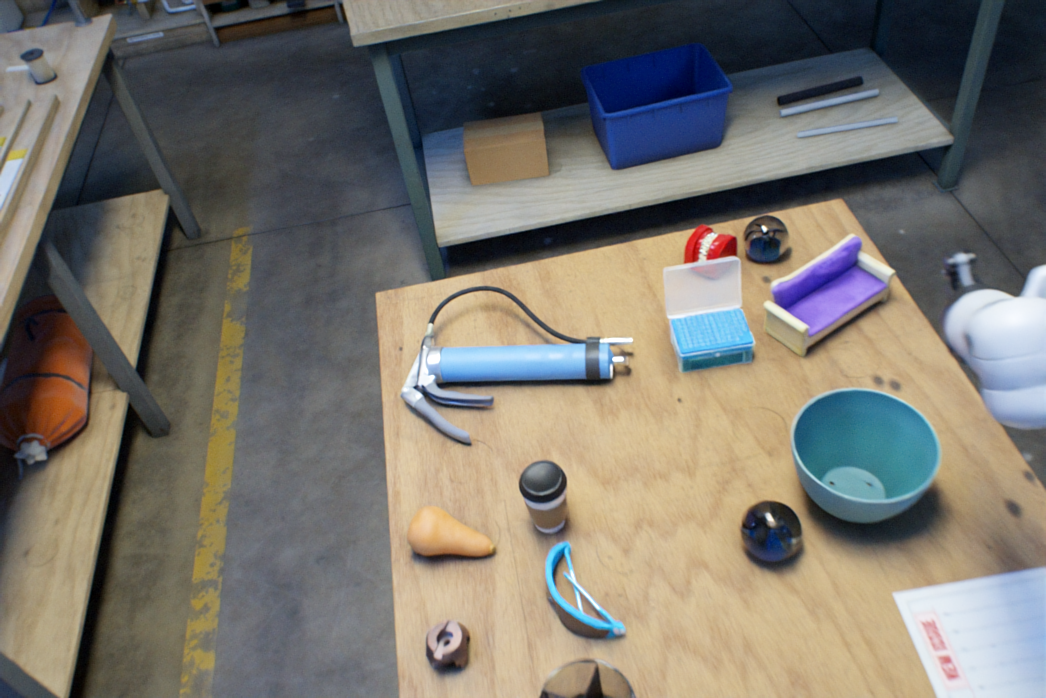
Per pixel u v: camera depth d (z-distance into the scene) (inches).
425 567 48.12
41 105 89.27
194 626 82.76
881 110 114.03
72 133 87.07
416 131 120.35
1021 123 121.91
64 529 82.38
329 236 121.94
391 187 128.40
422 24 85.14
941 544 45.67
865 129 111.57
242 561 87.11
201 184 134.41
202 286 117.44
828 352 55.50
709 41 146.94
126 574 87.59
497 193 111.18
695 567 46.31
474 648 44.61
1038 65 131.26
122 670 80.50
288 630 81.41
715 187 107.24
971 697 40.23
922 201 112.89
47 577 78.91
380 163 133.02
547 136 118.77
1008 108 124.65
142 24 165.73
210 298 115.54
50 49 99.34
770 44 144.03
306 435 97.42
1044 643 41.53
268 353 107.15
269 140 141.00
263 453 96.34
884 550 45.80
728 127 115.33
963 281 36.47
